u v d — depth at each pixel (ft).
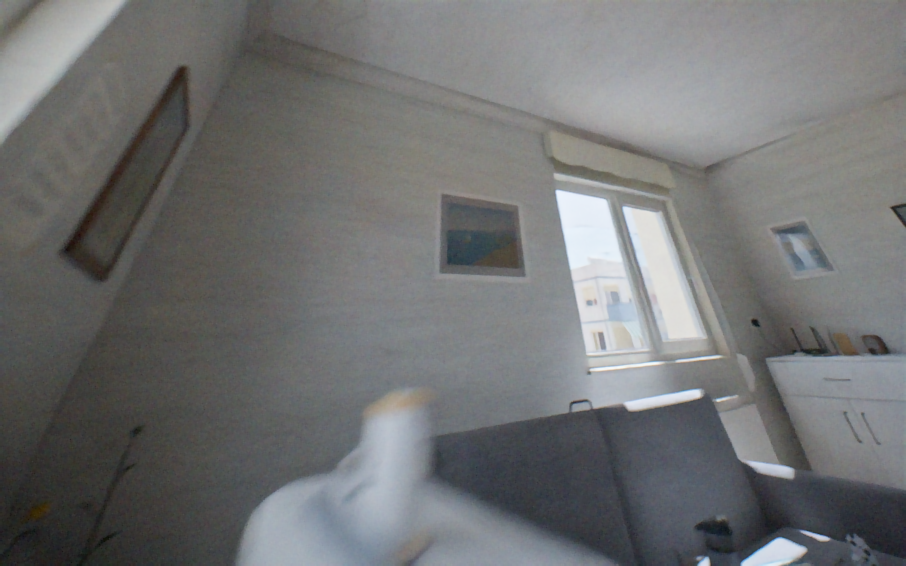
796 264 9.946
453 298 5.837
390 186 6.342
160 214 4.522
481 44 6.940
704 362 7.902
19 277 1.994
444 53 7.102
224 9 4.259
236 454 3.776
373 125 6.849
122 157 2.784
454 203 6.776
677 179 11.668
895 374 6.878
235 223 4.874
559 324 6.573
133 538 3.208
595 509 4.257
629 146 10.785
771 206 10.852
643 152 11.117
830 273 9.318
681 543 4.481
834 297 9.173
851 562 4.167
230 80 5.907
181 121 3.914
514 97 8.478
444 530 0.572
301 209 5.394
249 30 6.013
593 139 10.178
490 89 8.169
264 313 4.517
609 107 9.043
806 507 5.048
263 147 5.599
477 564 0.477
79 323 3.142
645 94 8.636
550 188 8.397
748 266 10.892
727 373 8.079
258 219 5.038
